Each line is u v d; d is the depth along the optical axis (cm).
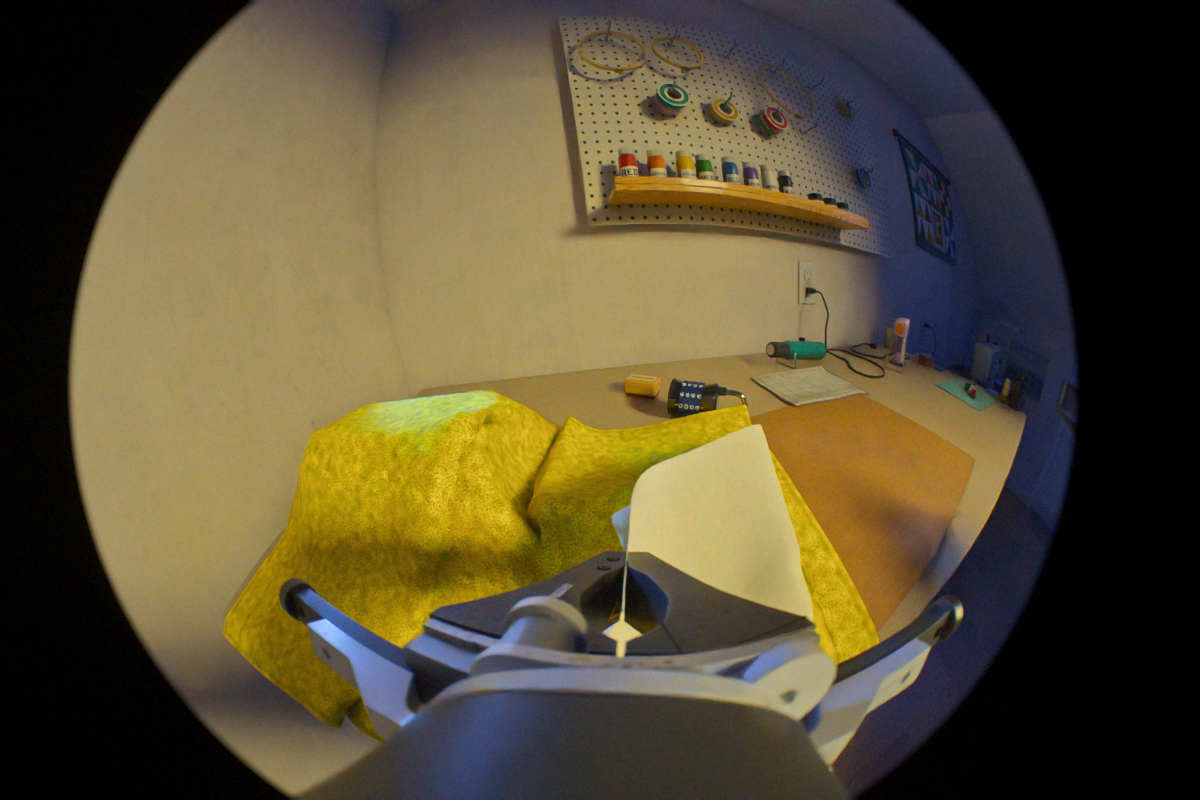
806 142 39.1
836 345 62.9
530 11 28.3
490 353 62.6
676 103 35.3
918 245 46.3
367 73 27.7
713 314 60.2
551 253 55.3
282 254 25.5
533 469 28.5
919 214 41.0
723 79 34.7
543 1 26.3
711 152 43.4
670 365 59.7
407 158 45.0
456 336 61.0
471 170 47.7
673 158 44.5
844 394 34.7
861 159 37.4
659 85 37.2
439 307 58.4
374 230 49.5
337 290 39.9
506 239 53.9
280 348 27.3
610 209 48.9
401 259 53.9
